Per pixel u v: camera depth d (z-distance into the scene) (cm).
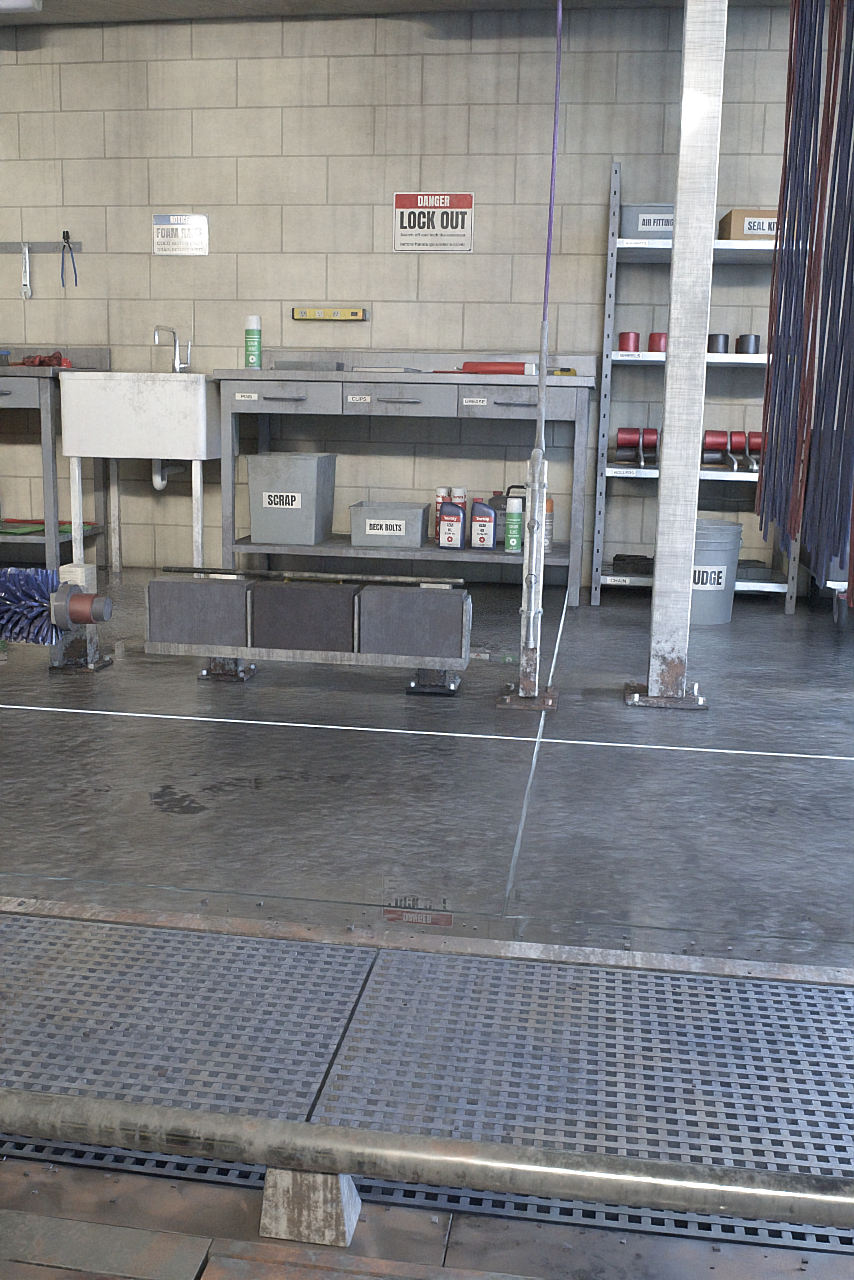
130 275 531.1
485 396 457.0
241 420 536.4
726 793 246.5
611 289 454.8
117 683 329.3
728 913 187.4
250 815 227.0
